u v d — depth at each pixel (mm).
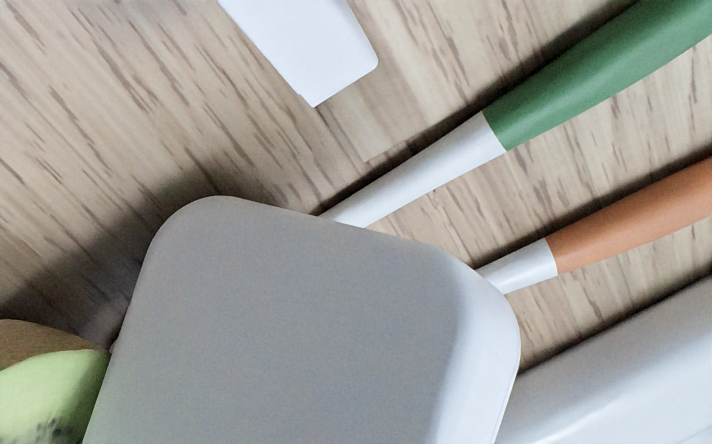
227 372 215
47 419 232
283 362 209
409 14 209
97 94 210
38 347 226
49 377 227
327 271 207
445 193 250
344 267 206
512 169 248
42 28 196
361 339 201
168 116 218
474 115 230
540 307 292
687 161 258
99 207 233
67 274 246
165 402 221
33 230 234
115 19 198
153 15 199
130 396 226
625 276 289
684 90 239
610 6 216
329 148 233
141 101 214
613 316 303
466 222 259
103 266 246
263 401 209
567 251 262
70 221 234
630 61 213
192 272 224
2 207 227
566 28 219
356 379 200
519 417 304
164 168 228
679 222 257
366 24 209
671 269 292
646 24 210
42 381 227
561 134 243
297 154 232
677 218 256
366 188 240
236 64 211
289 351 209
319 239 210
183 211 228
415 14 210
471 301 192
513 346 204
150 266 229
